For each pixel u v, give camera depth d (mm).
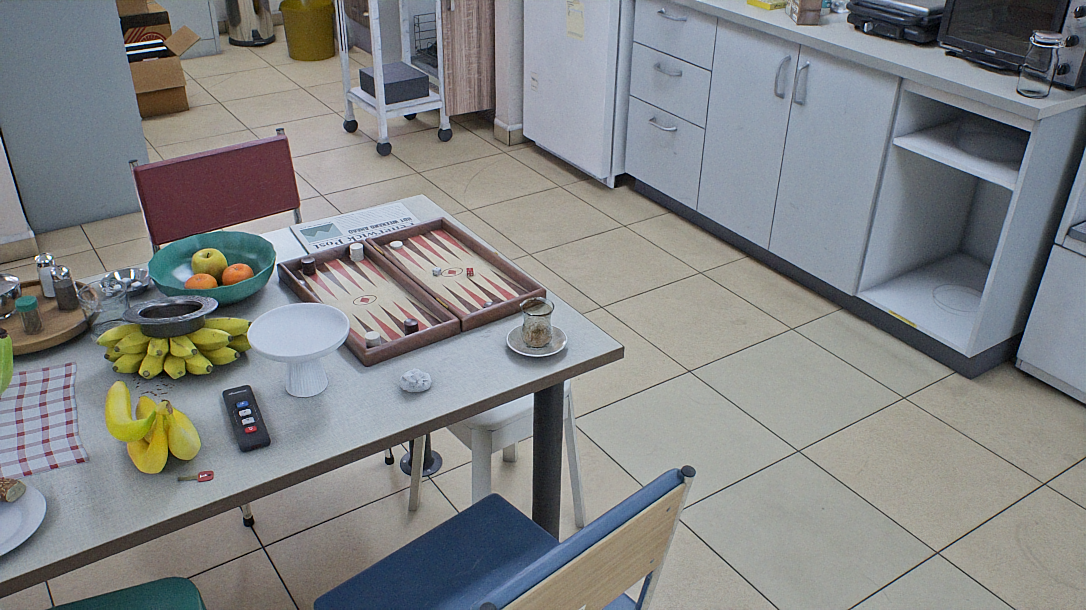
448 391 1630
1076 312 2755
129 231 3732
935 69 2718
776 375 2969
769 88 3234
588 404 2825
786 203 3319
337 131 4687
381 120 4331
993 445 2694
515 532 1708
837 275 3216
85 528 1340
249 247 1969
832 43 2932
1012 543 2367
